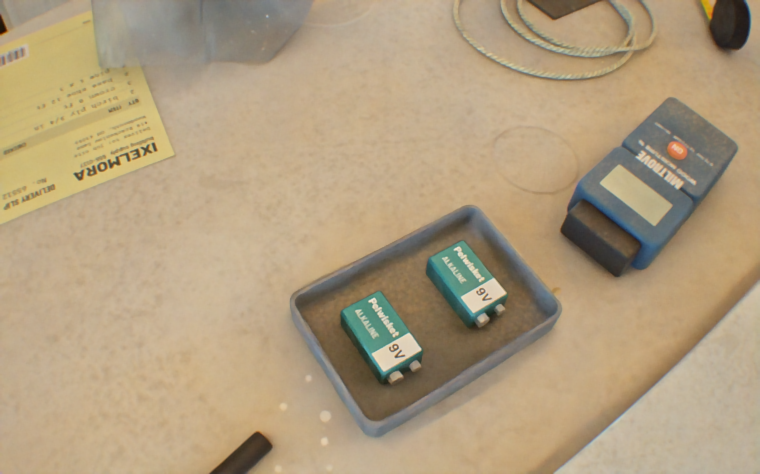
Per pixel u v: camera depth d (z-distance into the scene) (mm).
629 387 343
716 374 326
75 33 517
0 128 452
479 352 352
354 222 406
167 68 488
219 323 364
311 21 522
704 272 387
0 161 432
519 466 319
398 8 535
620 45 509
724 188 429
